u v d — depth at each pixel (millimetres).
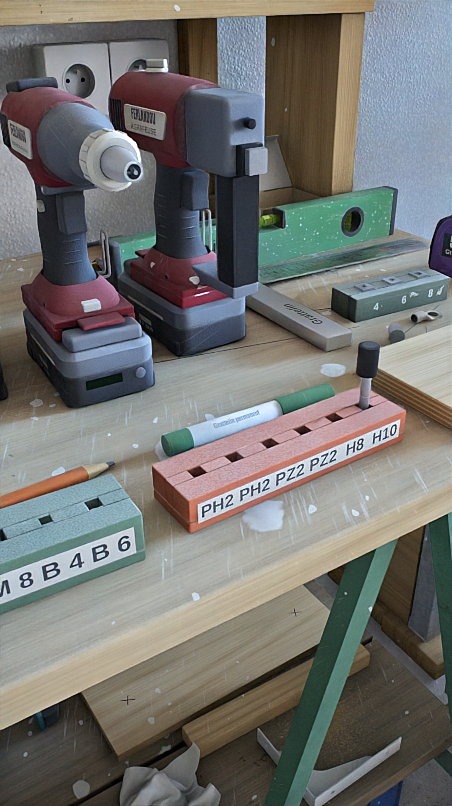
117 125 621
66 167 476
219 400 574
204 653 1097
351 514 449
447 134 1257
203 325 634
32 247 948
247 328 693
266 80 963
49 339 572
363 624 666
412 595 1388
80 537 385
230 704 1005
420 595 1366
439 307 732
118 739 973
